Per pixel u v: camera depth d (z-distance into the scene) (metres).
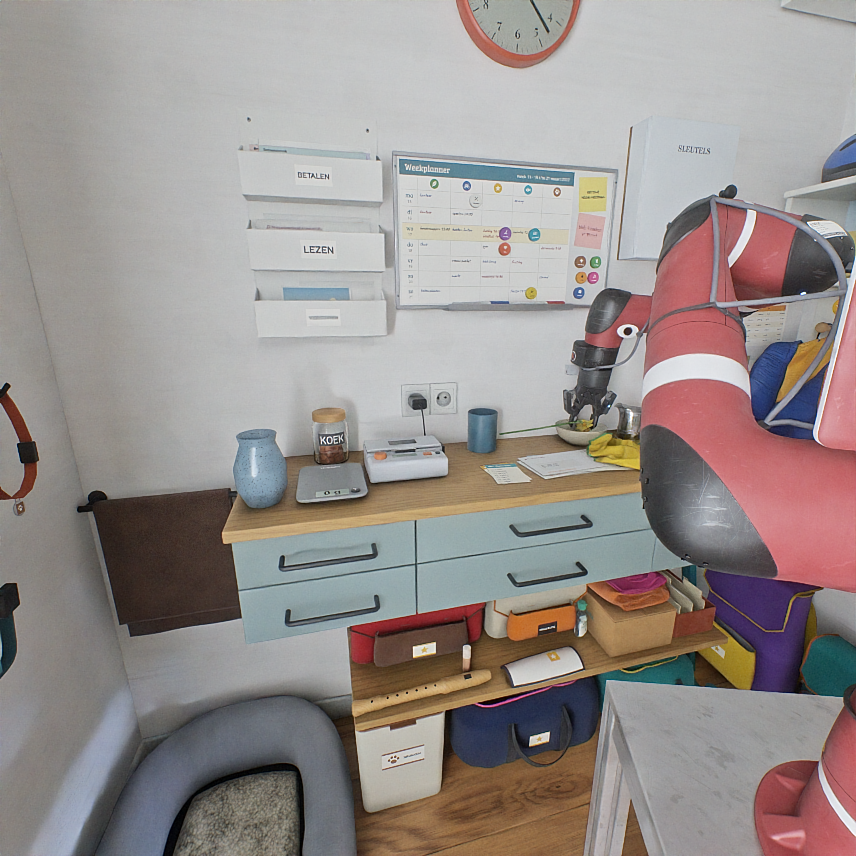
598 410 1.123
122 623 0.984
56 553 0.851
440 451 0.943
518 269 1.061
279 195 0.850
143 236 0.864
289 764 1.143
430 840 0.993
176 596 0.998
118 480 0.970
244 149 0.864
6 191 0.783
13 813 0.698
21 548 0.758
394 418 1.093
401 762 1.017
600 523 0.931
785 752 0.512
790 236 0.570
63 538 0.876
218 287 0.920
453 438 1.148
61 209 0.821
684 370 0.466
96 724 0.945
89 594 0.954
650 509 0.441
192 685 1.145
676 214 1.059
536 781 1.114
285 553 0.769
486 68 0.939
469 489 0.865
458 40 0.913
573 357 1.059
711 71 1.065
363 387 1.053
